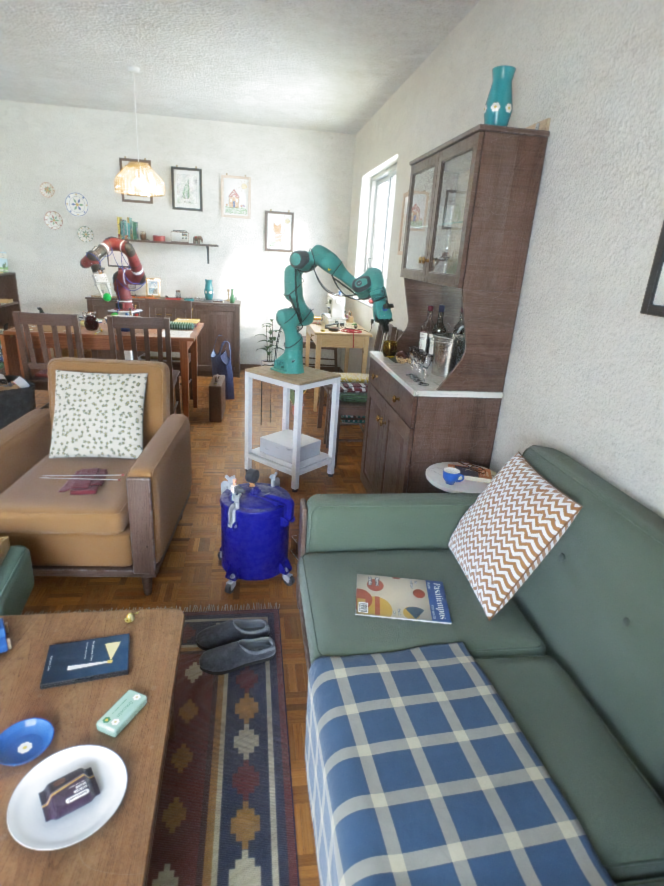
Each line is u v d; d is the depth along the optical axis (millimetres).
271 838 1343
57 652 1310
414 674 1314
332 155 5782
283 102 4662
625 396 1577
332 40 3228
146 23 3152
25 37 3504
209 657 1847
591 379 1735
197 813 1391
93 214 5668
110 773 1026
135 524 2061
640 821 1010
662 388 1436
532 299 2104
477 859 922
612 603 1324
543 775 1071
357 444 4174
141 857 899
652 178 1478
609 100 1660
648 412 1485
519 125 2219
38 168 5455
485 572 1566
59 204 5593
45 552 2102
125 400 2476
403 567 1787
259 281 6135
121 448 2460
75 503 2072
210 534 2744
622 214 1597
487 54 2528
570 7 1869
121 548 2119
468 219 2044
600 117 1702
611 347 1640
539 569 1637
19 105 5250
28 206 5561
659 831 997
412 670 1328
